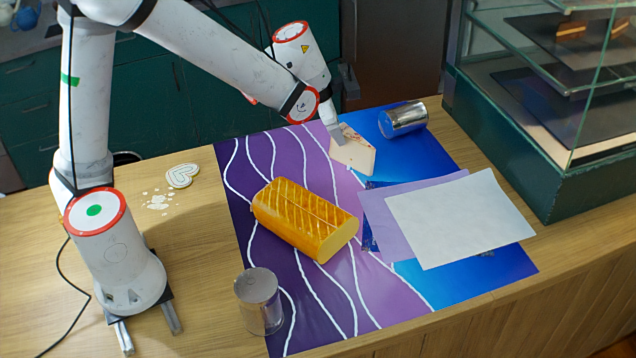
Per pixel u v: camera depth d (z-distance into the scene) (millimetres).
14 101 2107
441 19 2507
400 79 2688
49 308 929
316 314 908
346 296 935
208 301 939
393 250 1011
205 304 934
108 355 851
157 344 869
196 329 893
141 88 2301
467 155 1224
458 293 924
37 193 1196
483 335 1111
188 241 1056
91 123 813
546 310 1151
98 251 784
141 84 2288
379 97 2727
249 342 870
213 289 960
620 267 1158
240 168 1226
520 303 1063
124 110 2346
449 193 1124
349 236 1028
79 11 657
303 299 934
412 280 954
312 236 976
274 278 840
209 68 772
